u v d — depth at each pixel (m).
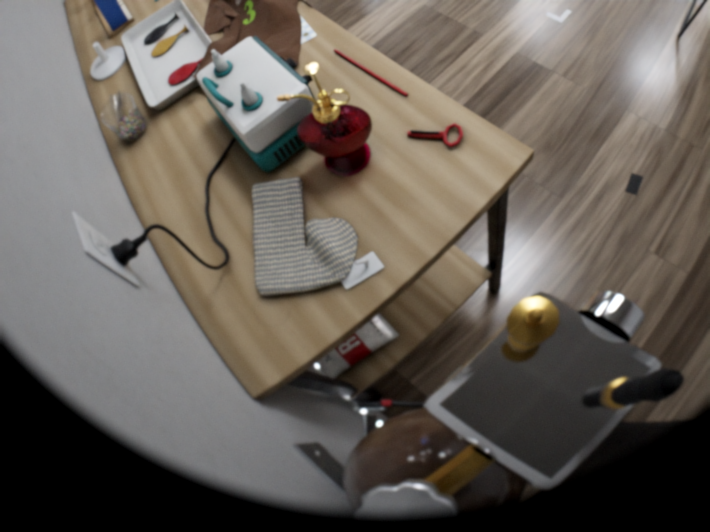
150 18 1.138
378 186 0.698
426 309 0.933
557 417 0.193
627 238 1.200
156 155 0.807
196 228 0.672
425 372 1.010
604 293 0.257
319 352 0.492
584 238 1.246
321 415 0.586
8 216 0.270
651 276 1.070
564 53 1.869
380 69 0.895
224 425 0.305
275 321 0.534
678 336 0.878
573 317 0.253
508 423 0.199
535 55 1.895
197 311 0.549
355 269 0.587
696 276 1.009
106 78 1.014
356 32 2.214
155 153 0.811
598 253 1.192
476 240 1.334
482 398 0.219
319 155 0.763
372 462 0.229
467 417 0.209
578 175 1.430
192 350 0.430
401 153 0.740
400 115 0.801
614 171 1.402
